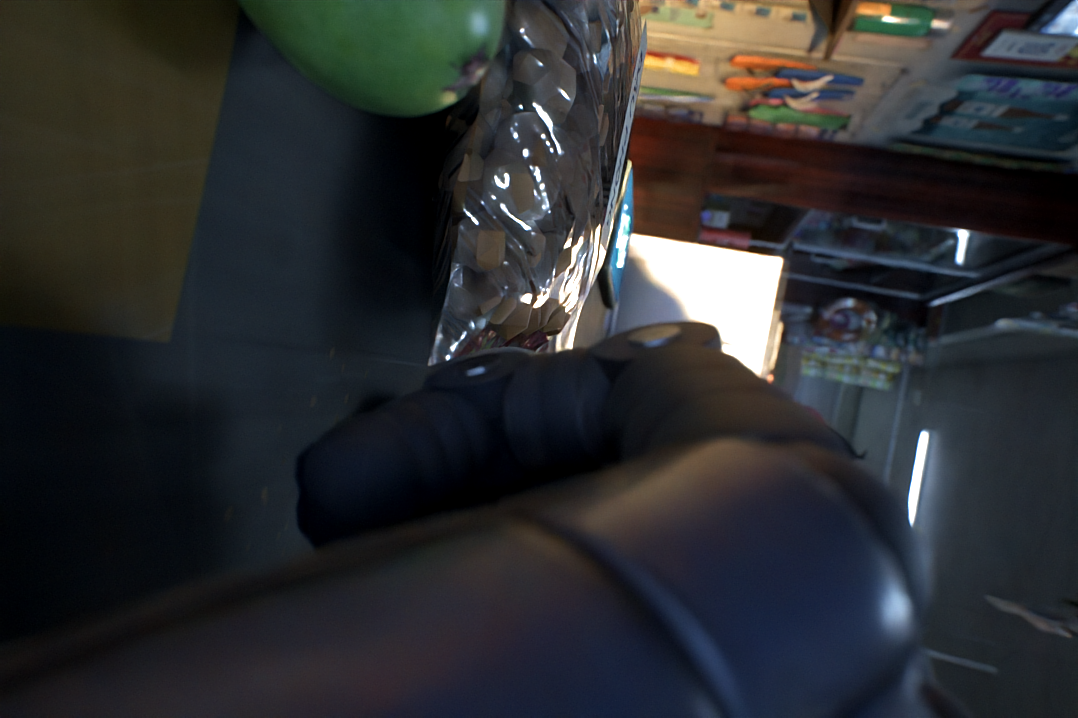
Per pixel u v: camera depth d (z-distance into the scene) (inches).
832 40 80.56
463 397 3.44
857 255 148.28
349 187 5.05
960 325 215.55
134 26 2.99
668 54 98.47
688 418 2.46
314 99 4.41
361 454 3.14
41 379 2.91
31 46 2.60
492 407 3.45
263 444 4.61
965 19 81.60
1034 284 146.37
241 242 3.96
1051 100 93.54
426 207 6.58
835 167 119.54
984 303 202.89
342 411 5.66
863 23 78.35
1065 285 144.42
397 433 3.23
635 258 33.16
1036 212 116.10
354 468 3.13
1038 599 176.16
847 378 201.00
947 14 77.18
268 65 3.91
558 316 7.65
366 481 3.12
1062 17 73.48
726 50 97.05
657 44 98.93
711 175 121.51
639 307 33.09
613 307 26.39
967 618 206.96
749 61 94.18
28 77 2.61
